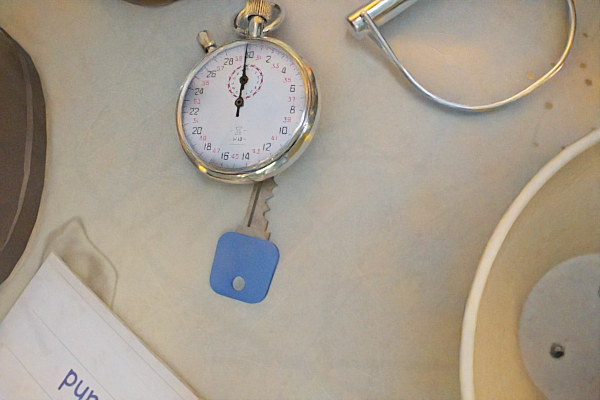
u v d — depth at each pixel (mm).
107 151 188
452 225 156
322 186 168
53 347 175
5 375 177
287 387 157
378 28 161
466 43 167
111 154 187
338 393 154
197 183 177
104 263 179
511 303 134
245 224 169
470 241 154
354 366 154
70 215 186
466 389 82
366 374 153
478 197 156
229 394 161
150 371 165
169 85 188
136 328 172
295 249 166
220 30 188
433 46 169
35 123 187
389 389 151
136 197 182
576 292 141
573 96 156
